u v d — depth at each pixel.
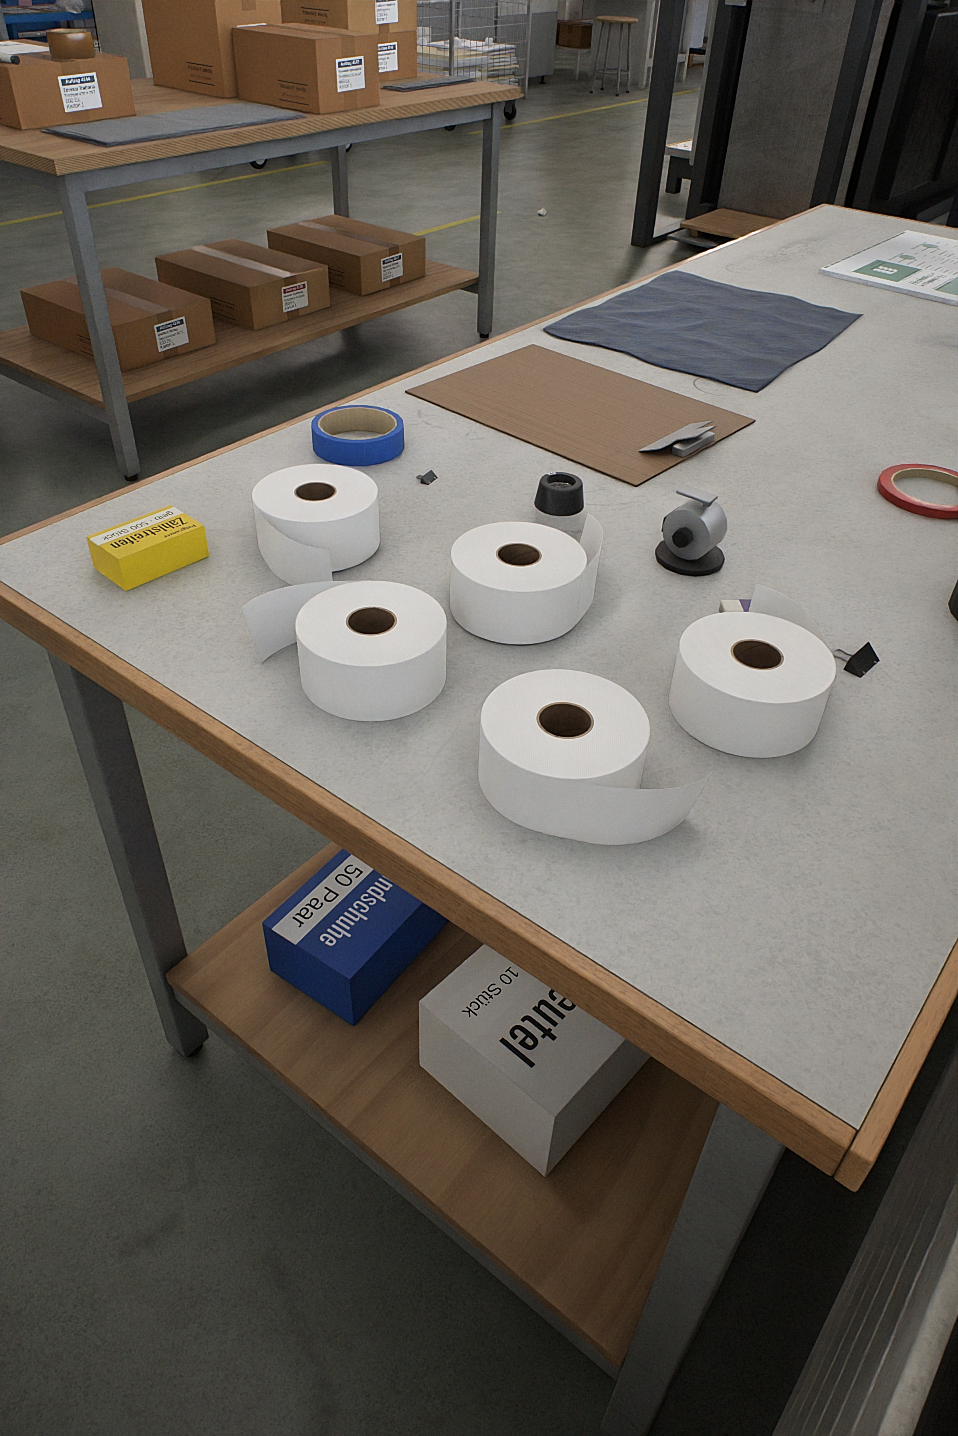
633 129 6.733
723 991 0.516
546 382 1.153
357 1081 1.061
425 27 6.620
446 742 0.661
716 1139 0.589
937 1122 0.838
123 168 2.173
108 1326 1.050
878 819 0.618
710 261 1.580
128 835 1.014
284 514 0.795
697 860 0.586
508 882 0.569
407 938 1.142
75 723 0.928
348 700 0.664
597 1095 0.994
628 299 1.403
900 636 0.776
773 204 4.497
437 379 1.149
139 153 2.138
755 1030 0.499
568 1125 0.962
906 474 0.992
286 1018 1.117
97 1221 1.131
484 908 0.553
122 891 1.093
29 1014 1.335
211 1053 1.299
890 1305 0.550
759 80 4.283
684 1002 0.510
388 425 1.021
